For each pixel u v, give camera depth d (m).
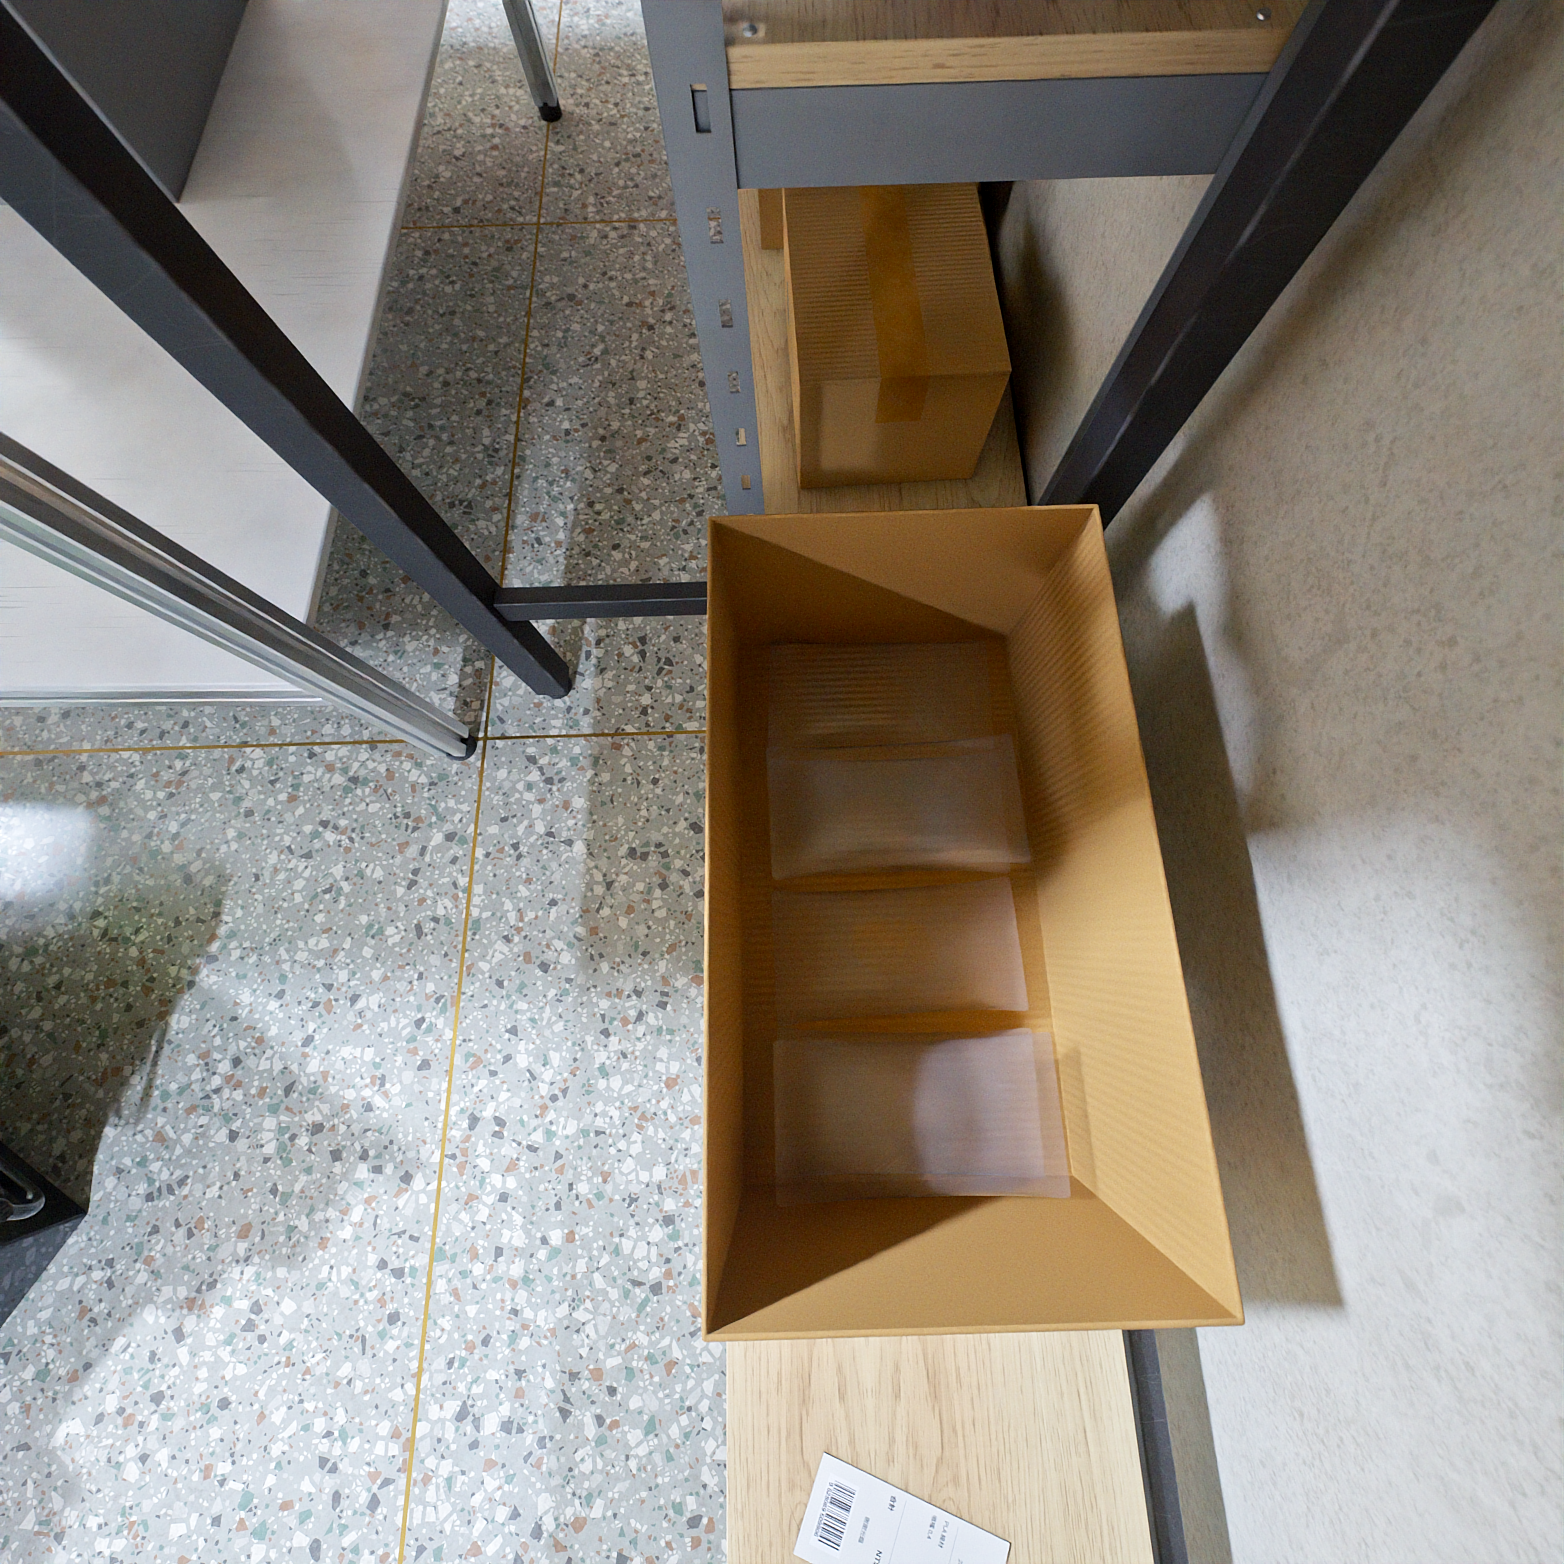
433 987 0.674
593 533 0.818
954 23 0.281
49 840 0.719
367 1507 0.561
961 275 0.590
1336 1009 0.323
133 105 0.612
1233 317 0.307
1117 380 0.378
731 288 0.379
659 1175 0.626
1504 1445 0.250
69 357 0.605
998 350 0.567
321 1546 0.554
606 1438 0.572
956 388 0.575
